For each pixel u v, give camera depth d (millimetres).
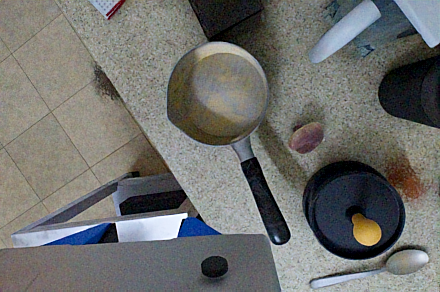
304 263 550
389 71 487
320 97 505
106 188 1248
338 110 505
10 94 1561
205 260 77
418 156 500
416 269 519
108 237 138
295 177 529
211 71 517
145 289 72
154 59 530
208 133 533
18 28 1505
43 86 1533
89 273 79
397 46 480
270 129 523
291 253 550
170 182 1292
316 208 477
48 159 1588
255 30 502
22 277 79
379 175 496
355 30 283
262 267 76
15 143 1597
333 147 514
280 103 514
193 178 552
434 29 248
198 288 71
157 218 778
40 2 1473
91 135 1540
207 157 543
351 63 492
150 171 1530
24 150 1597
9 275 80
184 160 549
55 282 76
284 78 508
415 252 518
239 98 518
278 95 513
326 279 545
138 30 526
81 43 1477
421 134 495
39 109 1553
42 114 1555
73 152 1565
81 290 73
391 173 509
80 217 1614
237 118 523
